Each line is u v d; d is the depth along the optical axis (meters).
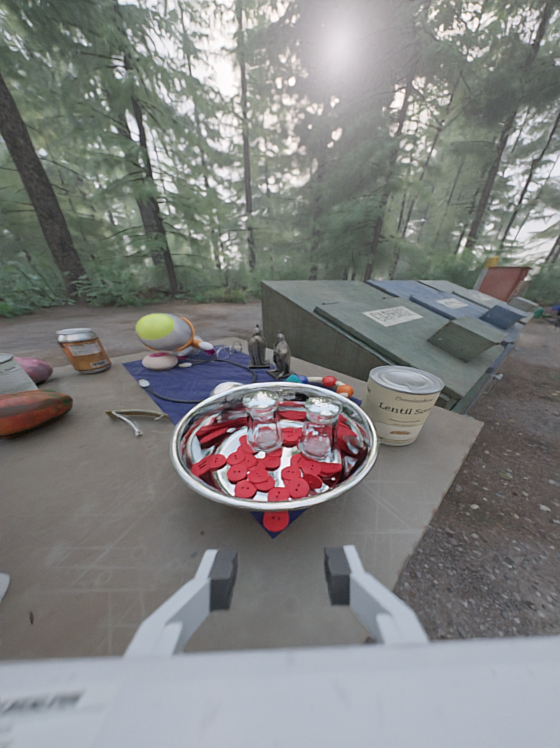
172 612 0.081
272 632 0.145
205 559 0.104
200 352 0.657
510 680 0.059
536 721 0.052
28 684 0.058
